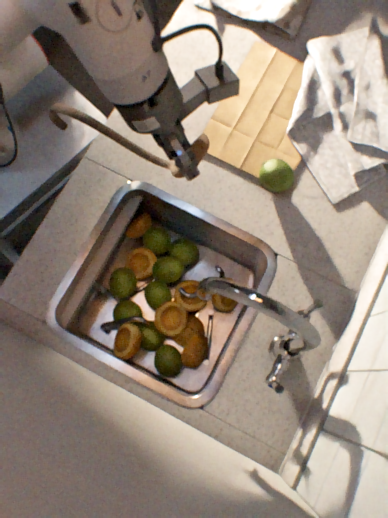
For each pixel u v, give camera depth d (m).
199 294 0.657
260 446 0.785
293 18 0.972
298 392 0.808
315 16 1.003
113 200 0.890
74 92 1.097
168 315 0.937
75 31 0.381
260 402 0.803
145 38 0.413
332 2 1.013
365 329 0.737
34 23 0.438
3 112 1.021
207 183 0.903
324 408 0.717
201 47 0.979
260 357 0.822
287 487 0.681
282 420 0.796
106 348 0.982
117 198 0.891
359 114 0.920
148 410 0.700
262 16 0.978
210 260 1.036
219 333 0.996
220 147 0.918
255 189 0.901
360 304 0.807
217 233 0.918
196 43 0.982
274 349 0.796
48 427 0.319
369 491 0.466
